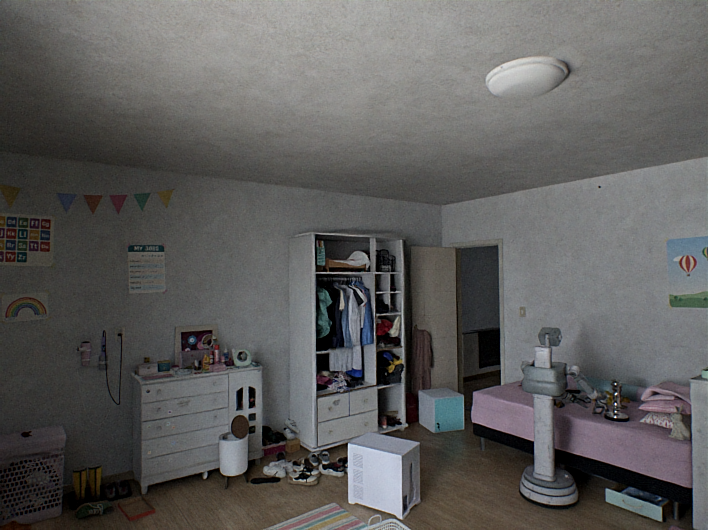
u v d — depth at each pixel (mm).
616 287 4277
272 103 2525
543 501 3230
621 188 4249
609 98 2479
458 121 2845
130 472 3779
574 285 4615
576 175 4375
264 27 1757
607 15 1682
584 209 4539
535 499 3268
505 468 3939
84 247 3653
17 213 3394
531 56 2005
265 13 1663
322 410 4349
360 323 4703
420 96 2448
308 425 4357
